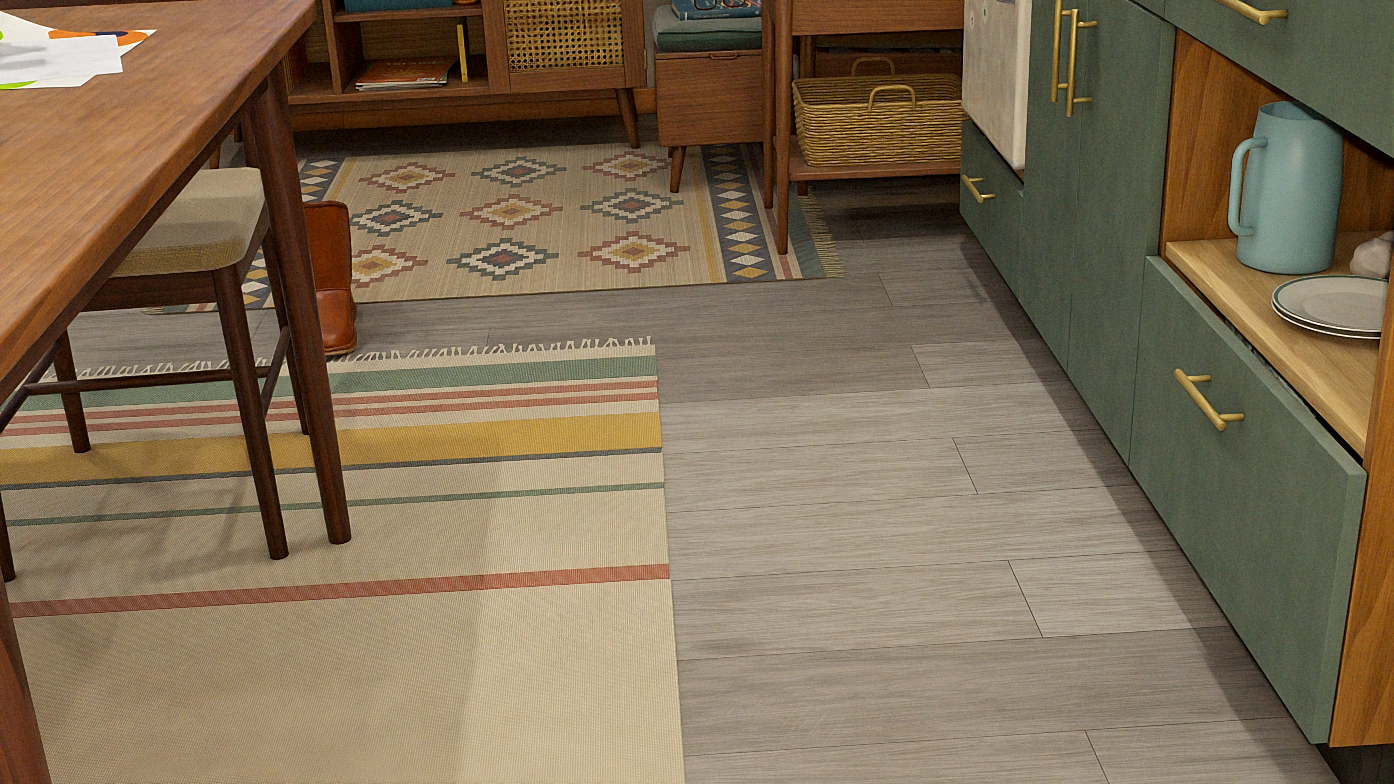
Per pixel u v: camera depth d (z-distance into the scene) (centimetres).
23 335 98.9
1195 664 190.0
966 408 258.1
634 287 314.4
